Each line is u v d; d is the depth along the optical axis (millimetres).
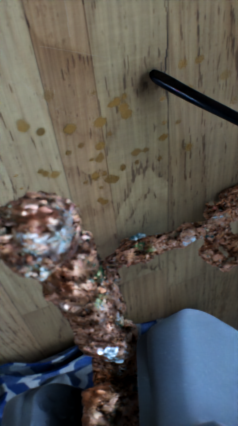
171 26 224
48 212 103
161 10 215
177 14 220
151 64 239
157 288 443
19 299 372
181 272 435
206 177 332
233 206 345
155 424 114
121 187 308
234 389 126
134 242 348
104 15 208
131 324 141
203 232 344
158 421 114
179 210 353
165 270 420
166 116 272
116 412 131
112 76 236
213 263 337
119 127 266
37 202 104
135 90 249
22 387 486
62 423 147
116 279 340
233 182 349
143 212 339
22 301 376
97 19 208
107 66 231
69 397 155
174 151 299
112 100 249
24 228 102
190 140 296
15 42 203
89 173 287
